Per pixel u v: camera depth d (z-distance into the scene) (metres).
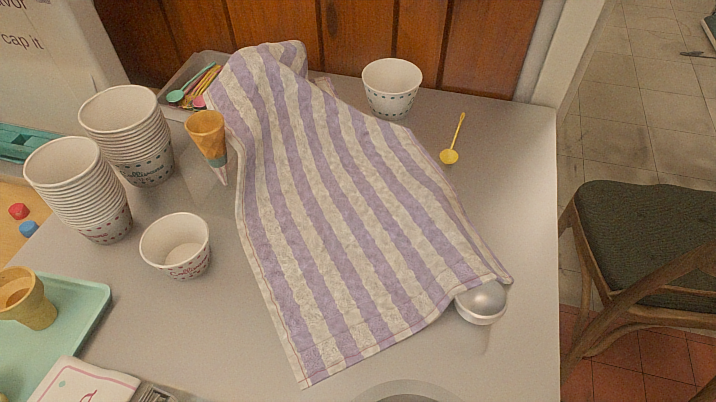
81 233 0.600
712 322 1.024
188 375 0.514
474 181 0.702
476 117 0.799
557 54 0.753
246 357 0.527
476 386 0.506
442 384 0.508
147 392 0.410
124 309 0.566
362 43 0.825
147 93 0.651
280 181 0.666
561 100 0.816
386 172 0.709
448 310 0.565
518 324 0.553
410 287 0.580
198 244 0.624
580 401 1.352
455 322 0.555
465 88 0.842
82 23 0.692
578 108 2.221
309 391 0.503
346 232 0.636
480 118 0.797
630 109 2.215
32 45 0.737
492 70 0.800
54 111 0.858
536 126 0.784
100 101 0.646
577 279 1.615
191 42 0.924
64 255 0.617
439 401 0.494
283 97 0.670
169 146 0.676
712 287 1.030
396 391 0.500
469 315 0.519
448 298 0.536
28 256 0.616
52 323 0.550
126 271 0.601
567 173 1.944
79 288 0.578
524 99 0.854
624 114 2.191
